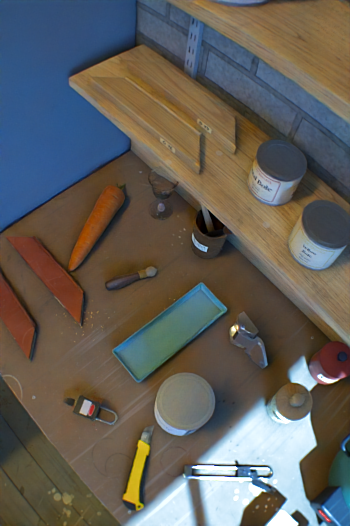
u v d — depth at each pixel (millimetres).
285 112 697
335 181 705
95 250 1022
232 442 842
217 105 742
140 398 869
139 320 950
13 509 1456
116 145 1124
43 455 1578
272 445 845
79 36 757
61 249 1014
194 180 680
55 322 928
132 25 831
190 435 842
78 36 755
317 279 617
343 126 620
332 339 960
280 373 922
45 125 878
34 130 865
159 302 975
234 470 815
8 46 659
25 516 1450
